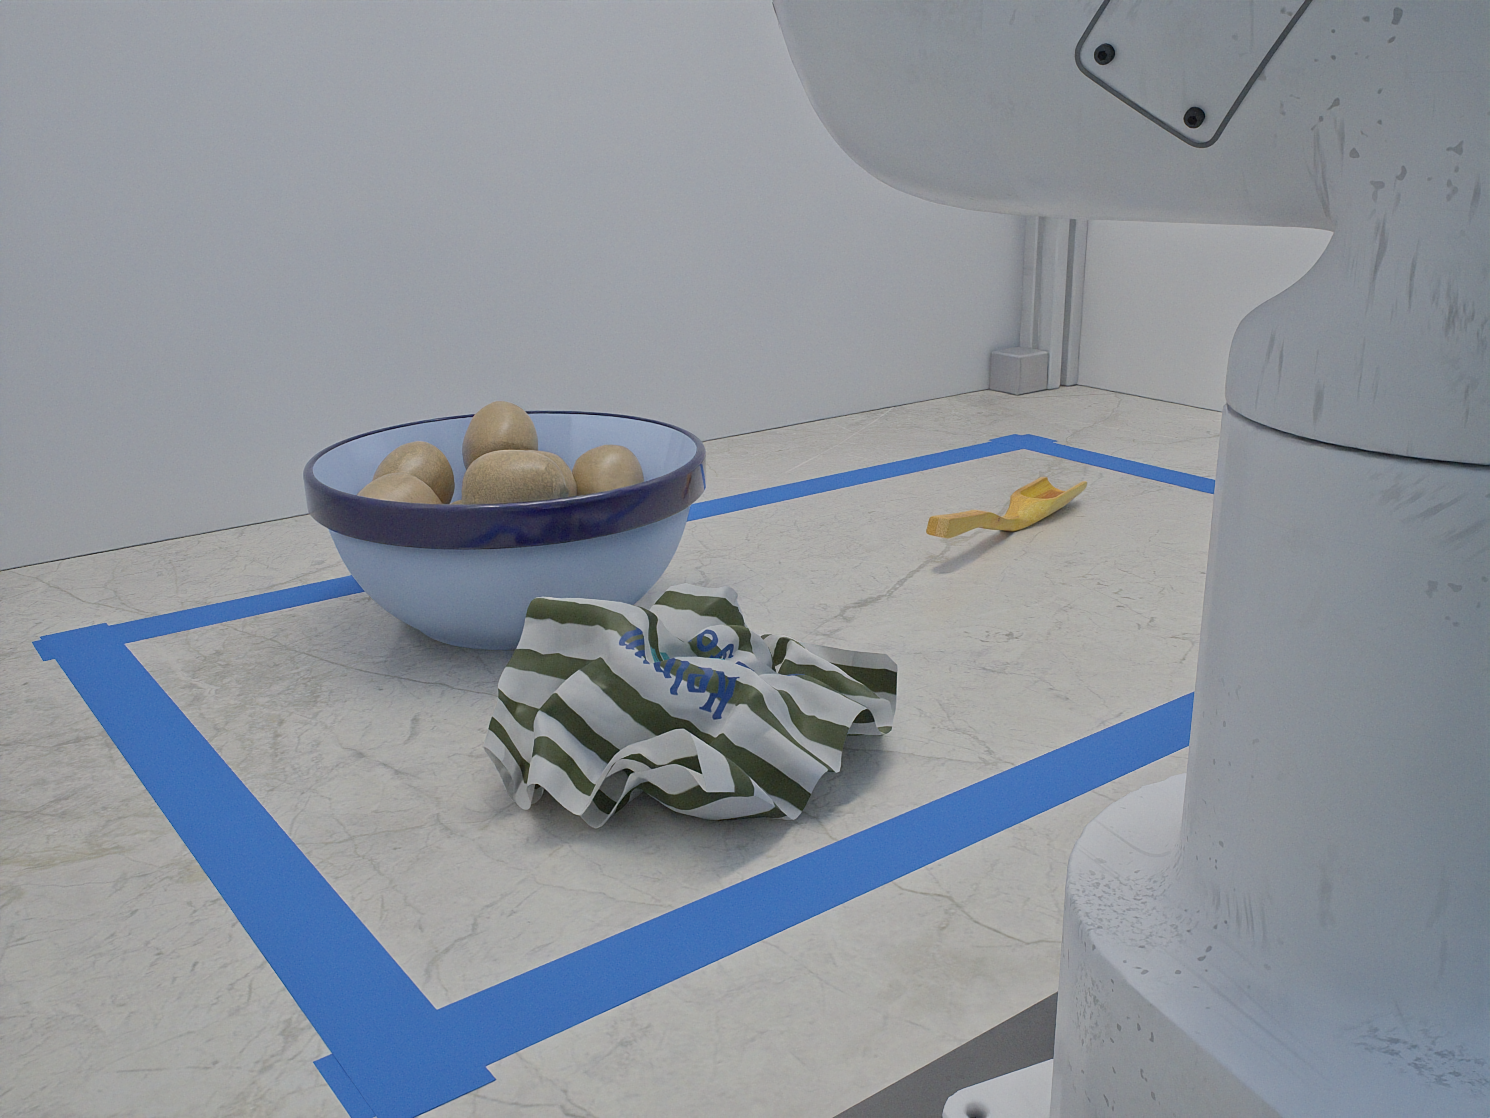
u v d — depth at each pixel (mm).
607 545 630
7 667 656
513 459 613
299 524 876
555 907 453
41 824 511
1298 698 228
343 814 515
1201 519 859
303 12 818
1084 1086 265
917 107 242
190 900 460
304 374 873
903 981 412
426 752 563
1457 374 198
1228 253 1115
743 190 1039
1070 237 1223
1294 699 228
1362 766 222
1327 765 226
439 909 453
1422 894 223
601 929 440
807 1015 398
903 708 598
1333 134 205
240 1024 397
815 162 1073
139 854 489
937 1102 324
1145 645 663
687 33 976
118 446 816
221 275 827
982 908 449
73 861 485
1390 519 209
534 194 937
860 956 425
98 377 800
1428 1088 218
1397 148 198
